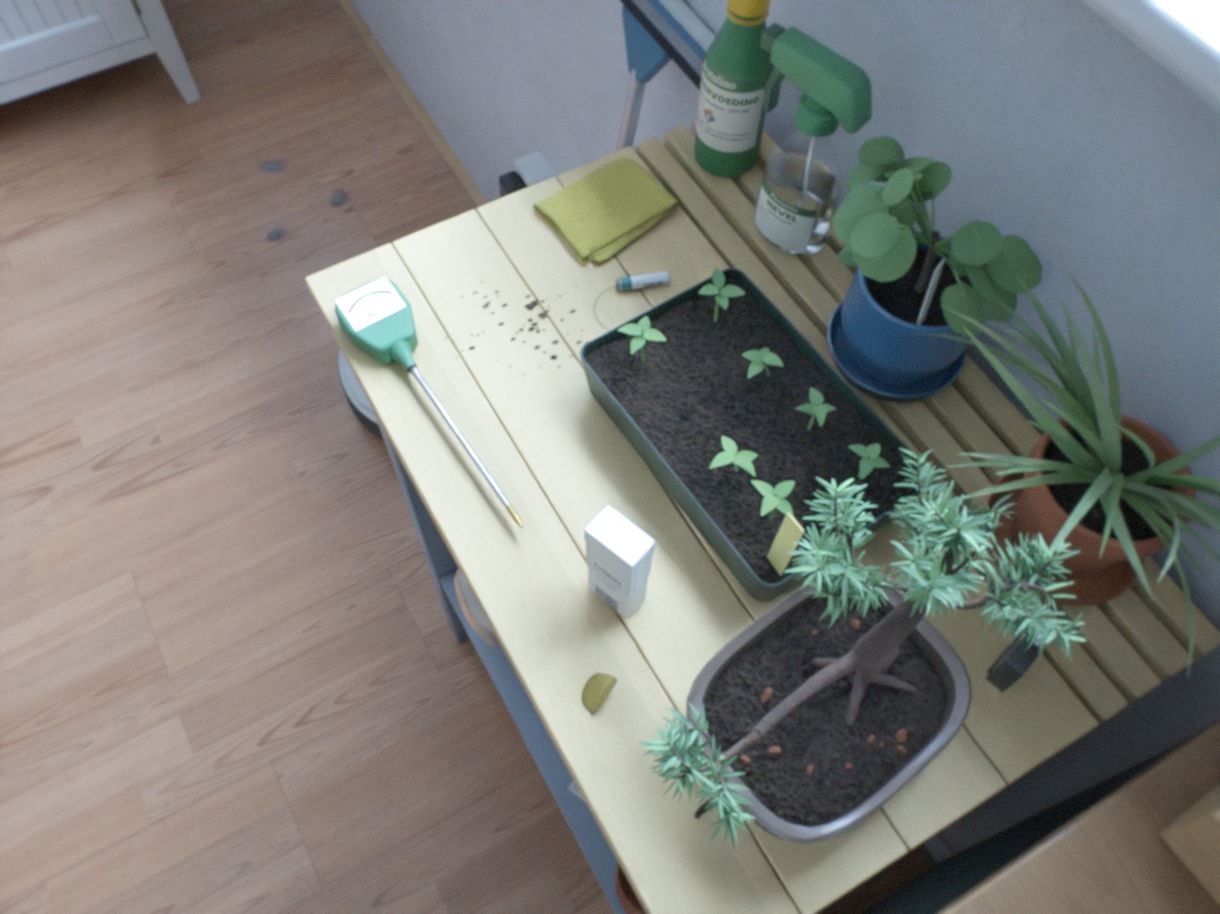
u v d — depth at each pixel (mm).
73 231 1907
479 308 821
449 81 1825
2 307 1817
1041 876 556
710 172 891
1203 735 596
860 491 695
